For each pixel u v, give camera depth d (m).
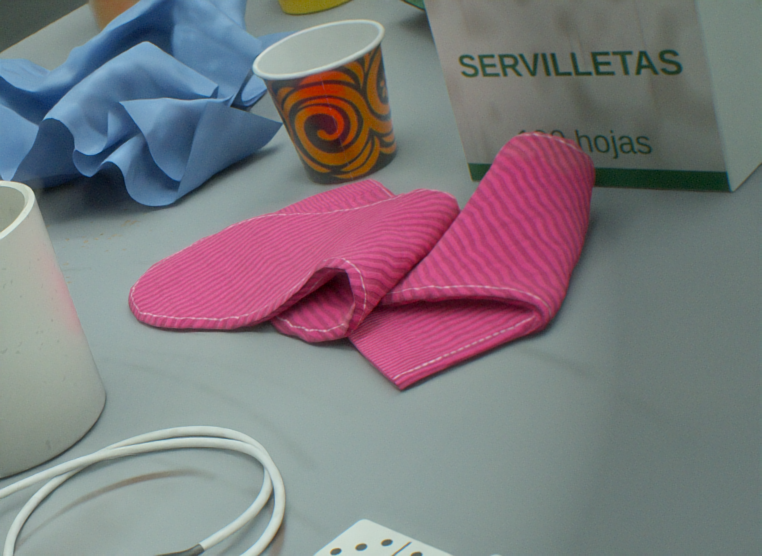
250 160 0.841
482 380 0.585
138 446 0.620
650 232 0.636
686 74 0.626
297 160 0.819
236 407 0.628
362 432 0.583
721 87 0.625
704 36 0.614
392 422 0.581
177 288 0.722
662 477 0.503
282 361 0.647
